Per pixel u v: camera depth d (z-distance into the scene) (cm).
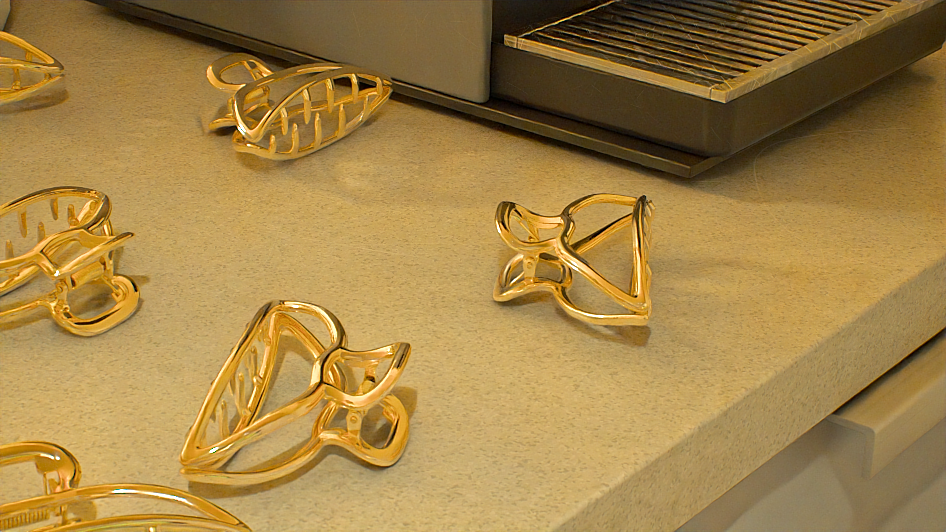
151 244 80.6
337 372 68.0
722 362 72.0
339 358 65.3
